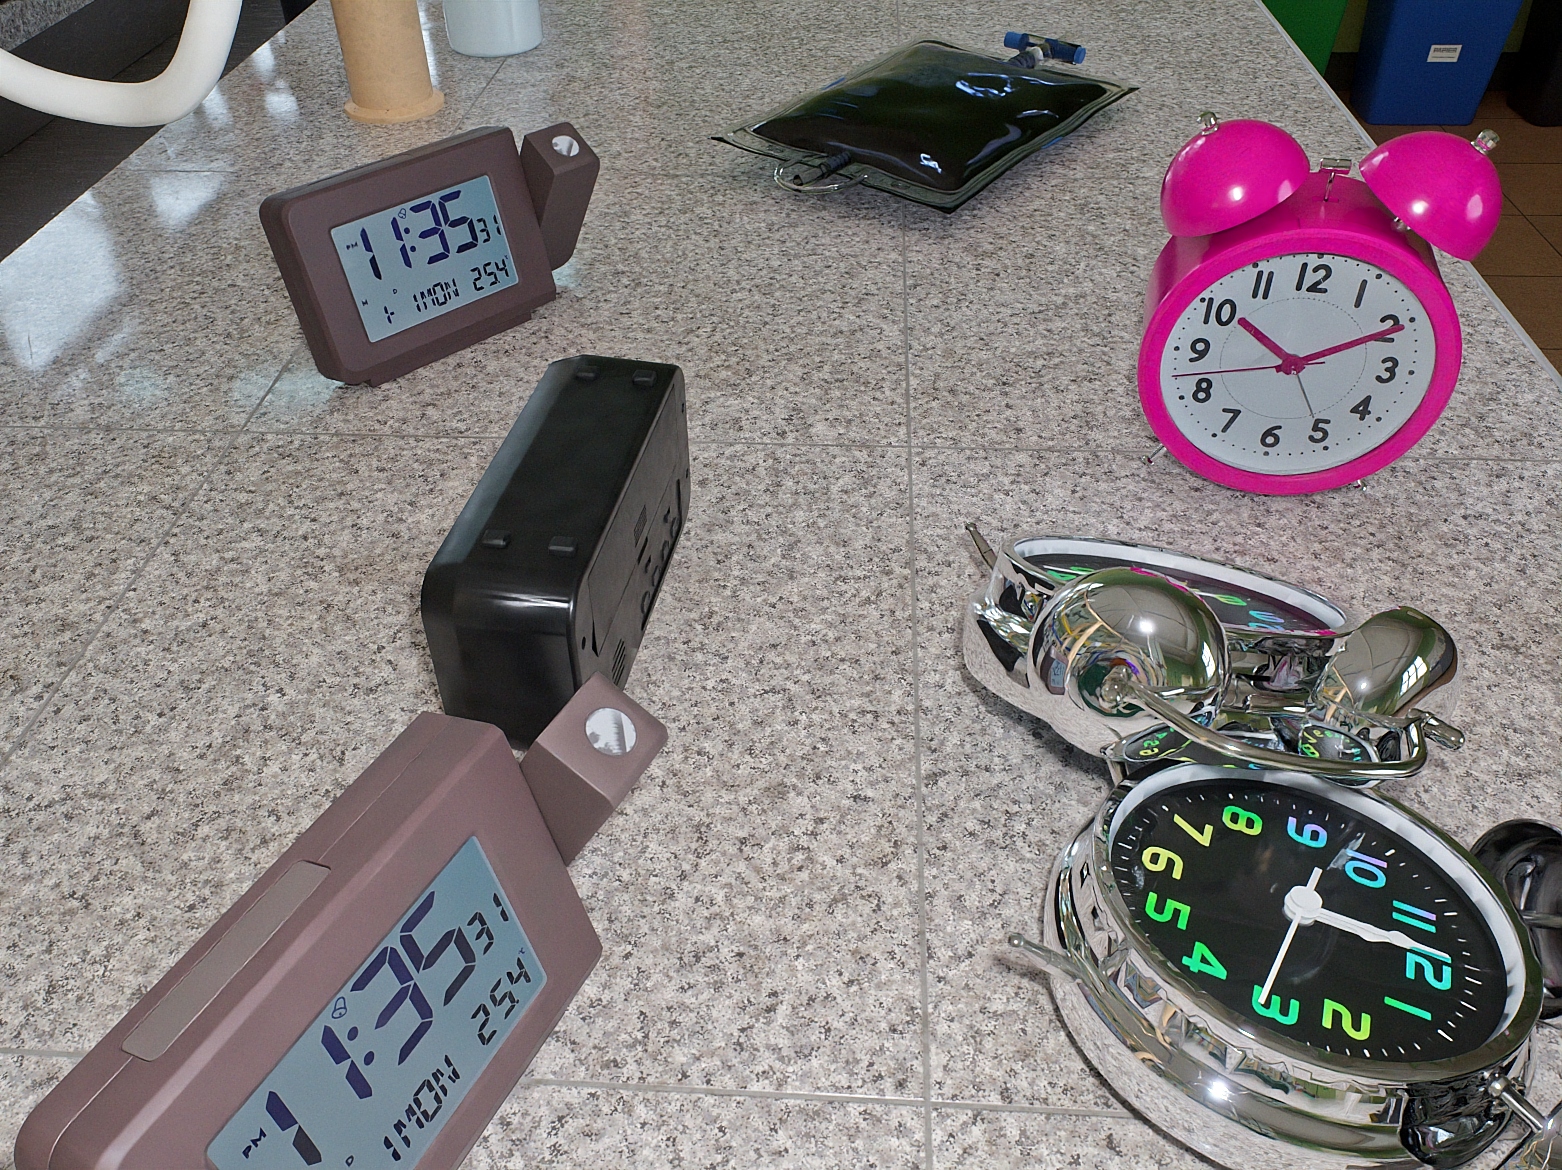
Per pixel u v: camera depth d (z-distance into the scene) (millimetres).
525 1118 320
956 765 409
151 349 632
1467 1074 272
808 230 724
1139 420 564
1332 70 3384
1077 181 770
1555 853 340
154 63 1304
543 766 303
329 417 579
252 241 728
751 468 541
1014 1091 323
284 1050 252
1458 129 3184
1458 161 421
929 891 371
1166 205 456
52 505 530
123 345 636
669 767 411
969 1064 329
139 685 445
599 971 353
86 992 351
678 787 404
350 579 488
